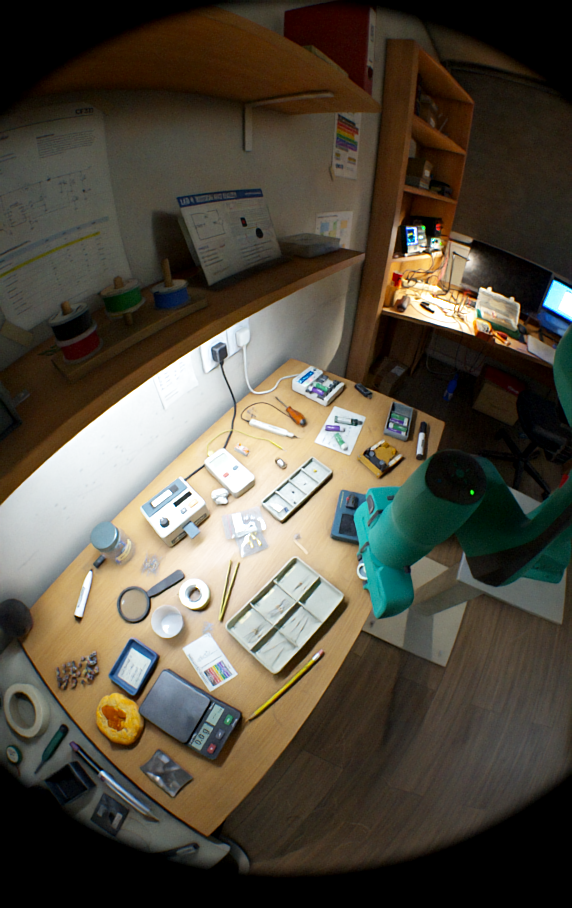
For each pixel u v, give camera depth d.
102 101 0.173
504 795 0.408
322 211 0.749
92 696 0.313
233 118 0.346
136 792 0.213
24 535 0.379
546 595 0.474
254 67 0.188
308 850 0.371
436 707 0.784
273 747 0.298
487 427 1.870
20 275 0.241
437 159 1.113
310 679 0.380
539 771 0.434
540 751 0.508
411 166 0.932
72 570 0.469
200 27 0.087
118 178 0.278
